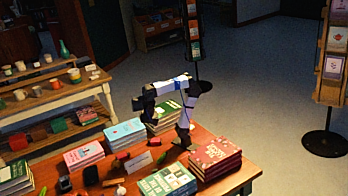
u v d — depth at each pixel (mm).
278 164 2535
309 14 6275
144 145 1777
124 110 3780
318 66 2351
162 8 7272
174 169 1425
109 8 5046
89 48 4717
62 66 3214
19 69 2822
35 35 6617
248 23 6625
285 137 2851
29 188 1541
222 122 3231
